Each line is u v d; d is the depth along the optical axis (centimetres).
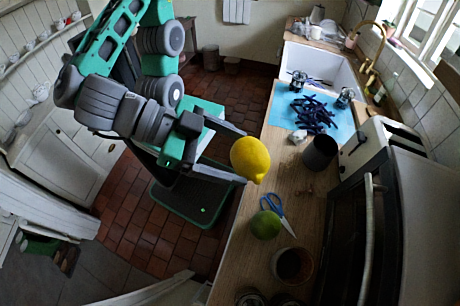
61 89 17.2
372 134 33.1
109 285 81.4
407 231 13.1
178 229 115.6
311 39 113.1
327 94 69.5
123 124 20.9
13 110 57.2
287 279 28.6
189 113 24.2
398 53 56.0
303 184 44.7
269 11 167.7
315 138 44.9
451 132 26.5
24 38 48.7
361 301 10.5
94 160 116.4
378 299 10.7
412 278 9.2
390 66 64.9
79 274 79.9
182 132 23.8
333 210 34.8
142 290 40.1
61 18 65.6
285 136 54.6
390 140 31.0
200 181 113.3
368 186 19.2
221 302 27.3
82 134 100.0
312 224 38.0
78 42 29.0
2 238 59.6
